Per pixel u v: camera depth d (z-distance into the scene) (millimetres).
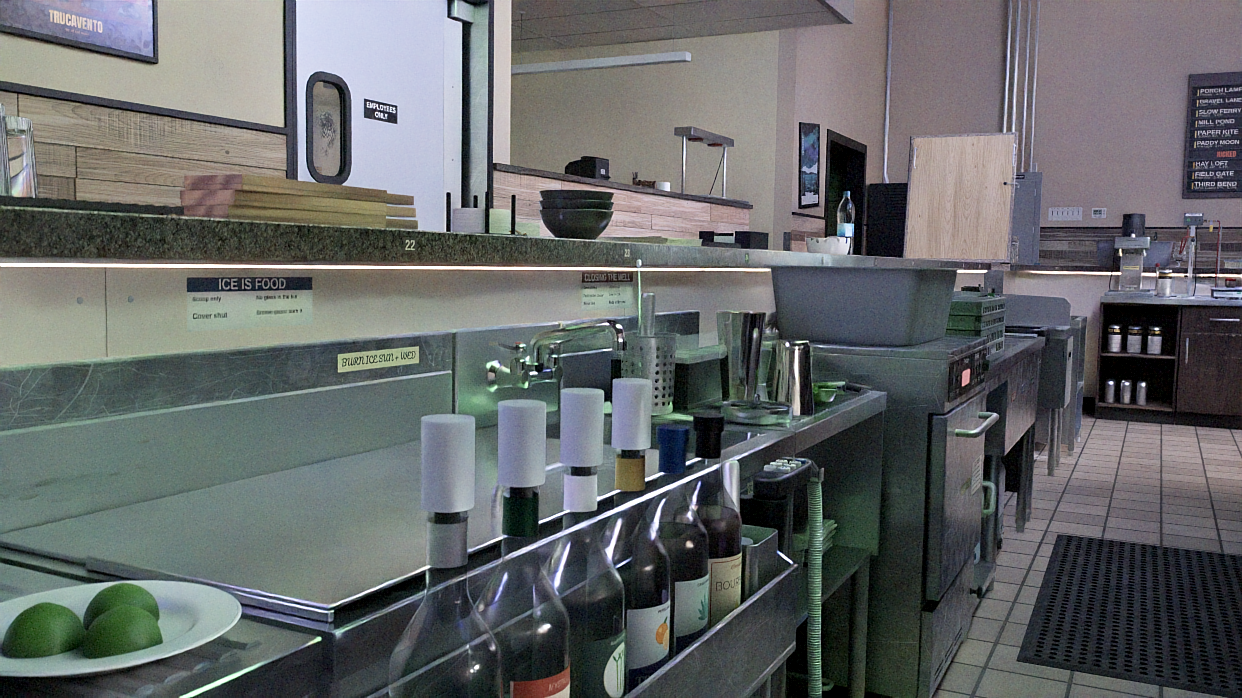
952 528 2436
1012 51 10421
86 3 2876
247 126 3390
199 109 3251
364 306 1471
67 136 2852
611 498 1206
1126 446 6241
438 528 766
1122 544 3965
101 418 1083
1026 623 3081
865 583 2289
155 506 1102
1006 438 3358
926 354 2308
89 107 2905
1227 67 9603
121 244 1077
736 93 8599
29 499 1015
